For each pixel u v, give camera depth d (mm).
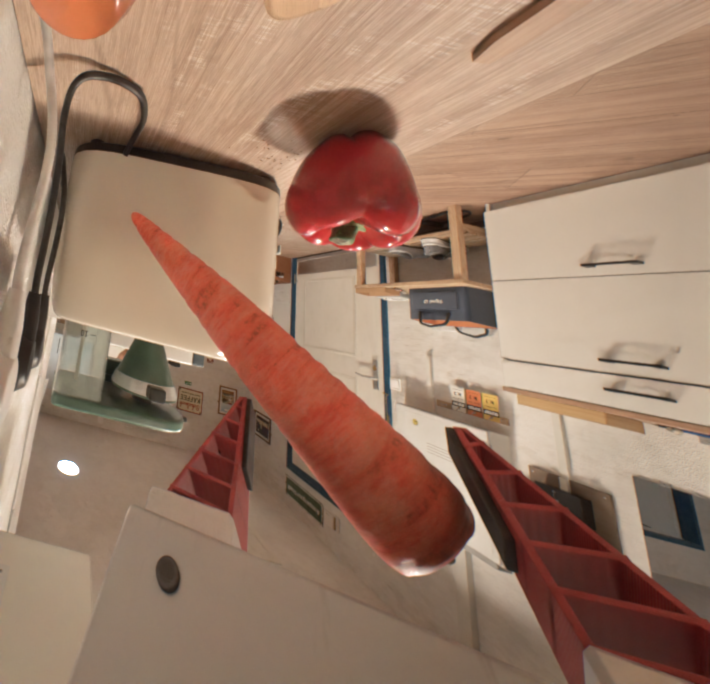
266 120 257
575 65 162
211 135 294
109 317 300
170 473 3160
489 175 1546
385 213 208
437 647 52
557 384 1388
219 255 308
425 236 1985
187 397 4000
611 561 65
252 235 315
